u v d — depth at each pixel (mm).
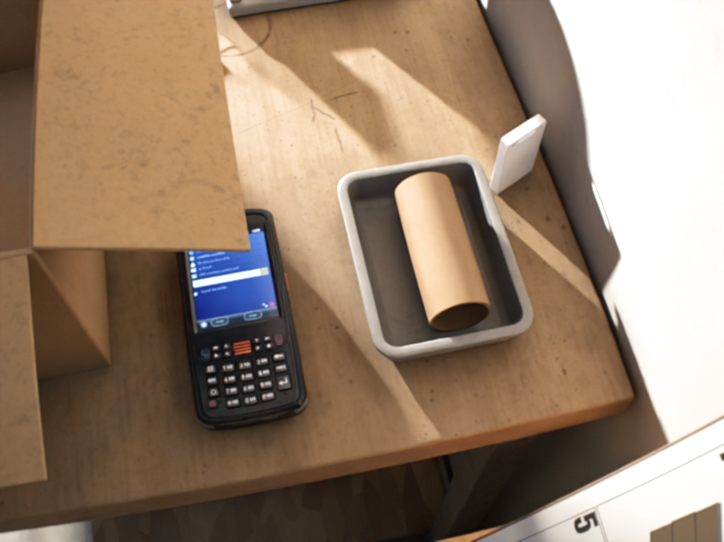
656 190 455
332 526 1161
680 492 312
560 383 527
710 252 406
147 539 1146
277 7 694
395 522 1164
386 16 697
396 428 512
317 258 574
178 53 505
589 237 571
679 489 312
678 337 459
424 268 528
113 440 506
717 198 390
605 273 553
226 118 489
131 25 504
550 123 605
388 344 509
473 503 855
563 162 594
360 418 515
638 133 464
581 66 526
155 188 443
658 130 438
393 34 686
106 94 466
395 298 555
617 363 534
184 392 523
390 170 575
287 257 574
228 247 439
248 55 673
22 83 652
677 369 466
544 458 777
